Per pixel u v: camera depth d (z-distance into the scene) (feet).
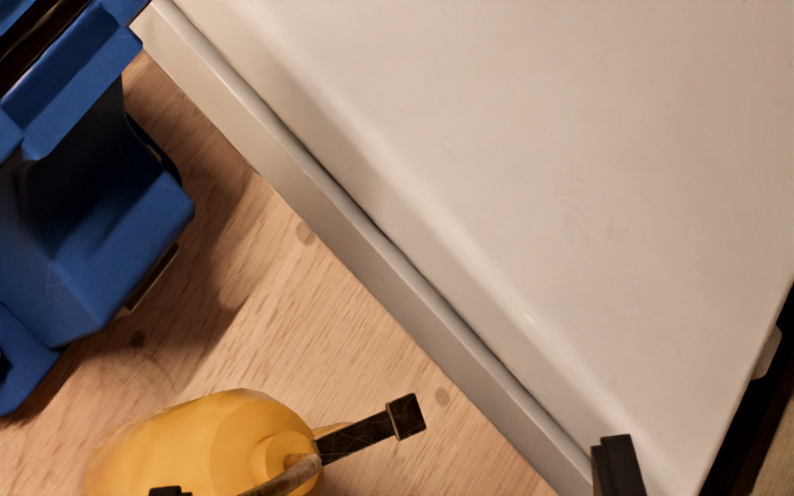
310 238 2.913
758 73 4.160
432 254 3.428
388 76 3.353
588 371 3.515
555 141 3.620
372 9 3.371
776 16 4.272
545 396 3.588
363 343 2.931
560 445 3.705
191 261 2.743
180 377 2.674
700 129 3.954
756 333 3.900
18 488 2.448
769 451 4.354
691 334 3.751
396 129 3.331
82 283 2.329
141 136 2.684
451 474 2.985
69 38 2.207
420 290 3.554
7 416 2.465
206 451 2.289
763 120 4.124
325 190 3.456
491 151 3.487
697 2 4.071
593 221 3.635
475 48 3.533
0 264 2.361
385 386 2.938
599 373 3.530
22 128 2.128
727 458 4.464
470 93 3.490
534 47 3.652
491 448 3.061
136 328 2.645
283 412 2.376
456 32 3.508
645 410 3.593
